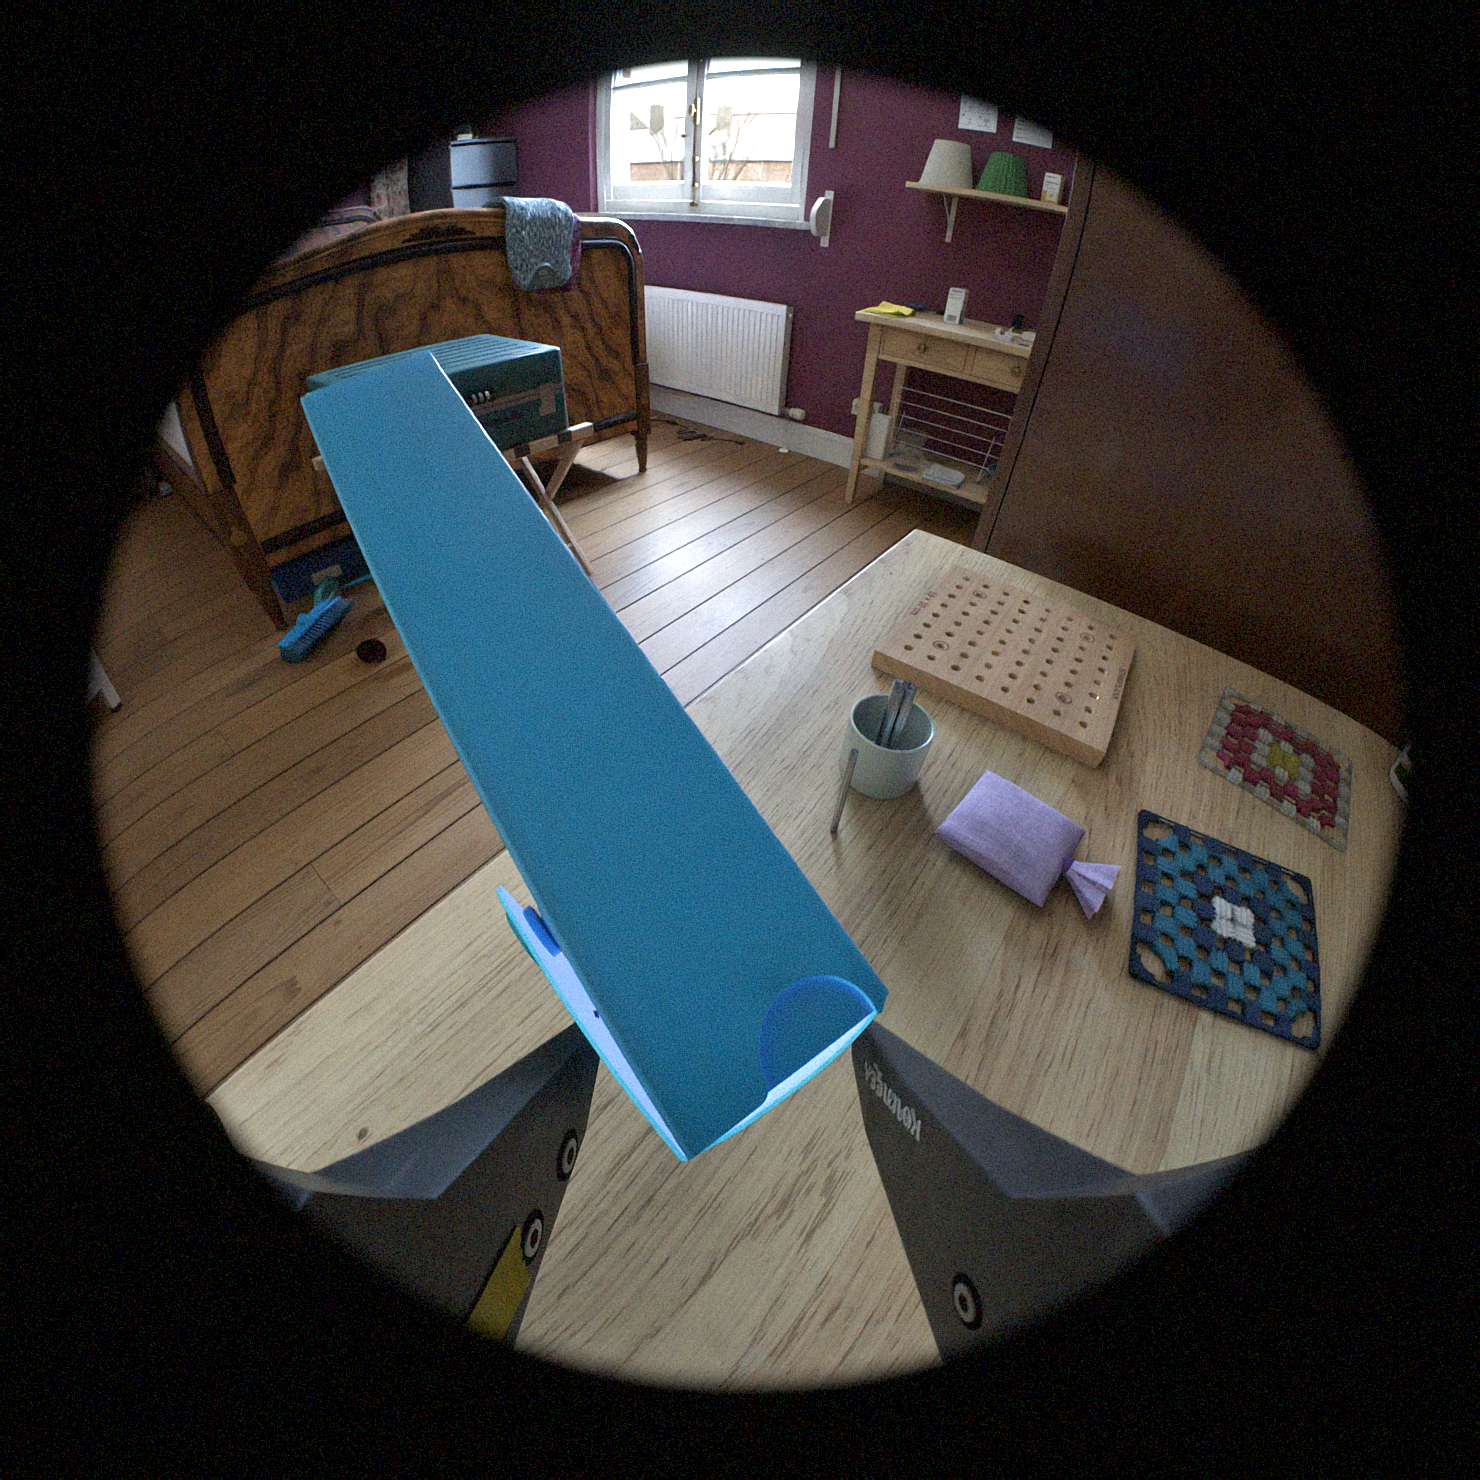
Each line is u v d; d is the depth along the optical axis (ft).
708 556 6.914
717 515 7.729
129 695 4.688
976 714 1.399
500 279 5.527
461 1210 0.192
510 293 5.696
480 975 0.886
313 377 4.127
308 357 4.479
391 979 0.866
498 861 1.036
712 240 8.423
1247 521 1.626
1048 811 1.109
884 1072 0.300
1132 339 1.561
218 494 4.392
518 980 0.886
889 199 6.703
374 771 4.287
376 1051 0.786
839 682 1.455
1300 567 1.585
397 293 4.808
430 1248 0.169
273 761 4.278
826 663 1.508
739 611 6.110
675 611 6.041
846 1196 0.703
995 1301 0.183
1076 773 1.276
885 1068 0.299
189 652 5.184
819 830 1.128
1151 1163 0.721
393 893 3.585
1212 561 1.755
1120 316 1.545
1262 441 1.481
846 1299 0.615
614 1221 0.667
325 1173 0.179
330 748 4.419
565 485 8.207
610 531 7.239
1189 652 1.666
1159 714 1.444
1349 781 1.286
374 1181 0.181
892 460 7.843
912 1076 0.280
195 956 3.103
